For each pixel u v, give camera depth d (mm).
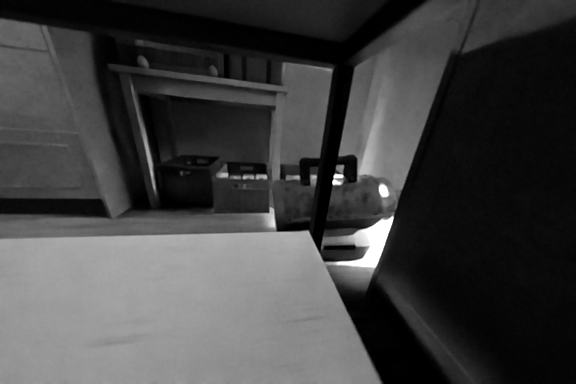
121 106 964
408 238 390
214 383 213
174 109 1255
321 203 476
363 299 591
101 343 241
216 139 1376
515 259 229
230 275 365
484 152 261
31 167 771
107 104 874
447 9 181
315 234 513
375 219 658
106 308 284
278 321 287
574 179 187
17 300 285
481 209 264
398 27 218
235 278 359
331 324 289
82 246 409
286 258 426
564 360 192
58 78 676
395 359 439
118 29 286
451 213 304
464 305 284
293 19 281
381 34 237
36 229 793
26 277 324
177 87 862
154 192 1027
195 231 875
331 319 297
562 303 193
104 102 857
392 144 1639
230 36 311
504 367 237
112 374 213
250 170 1463
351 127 1514
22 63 644
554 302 198
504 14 242
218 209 1059
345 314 307
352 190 651
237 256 419
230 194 1035
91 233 797
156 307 292
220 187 1009
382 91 1299
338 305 322
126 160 1007
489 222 255
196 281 345
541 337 207
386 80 1274
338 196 644
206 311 293
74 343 239
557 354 196
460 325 289
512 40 234
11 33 612
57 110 711
